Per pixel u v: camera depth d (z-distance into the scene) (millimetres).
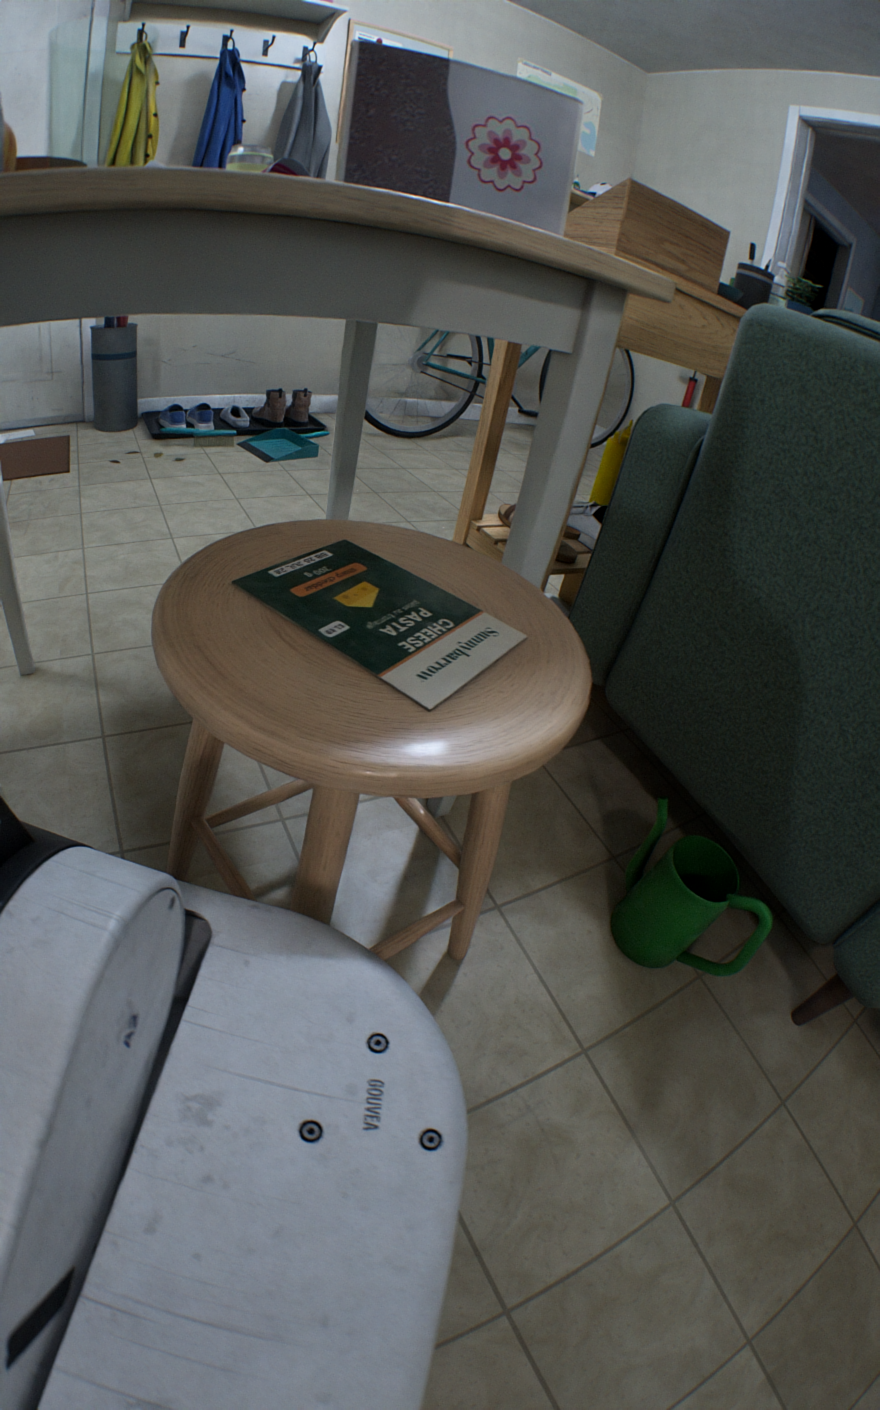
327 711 334
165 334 2210
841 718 491
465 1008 630
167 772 884
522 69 1713
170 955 242
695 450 641
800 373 459
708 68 1436
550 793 913
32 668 1020
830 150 1600
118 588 1277
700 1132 482
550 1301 352
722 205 1802
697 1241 376
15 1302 108
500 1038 599
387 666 367
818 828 527
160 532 1507
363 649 379
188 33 1361
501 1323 339
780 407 497
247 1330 149
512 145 424
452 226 311
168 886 220
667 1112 509
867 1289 248
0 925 164
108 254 304
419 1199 201
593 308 415
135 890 192
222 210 306
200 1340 143
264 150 606
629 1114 513
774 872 591
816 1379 180
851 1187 370
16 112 1395
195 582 430
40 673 1032
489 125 410
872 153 1357
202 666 354
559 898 757
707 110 1594
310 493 1800
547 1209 435
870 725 455
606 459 1155
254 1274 170
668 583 718
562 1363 293
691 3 983
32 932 165
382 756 309
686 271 702
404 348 2582
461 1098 246
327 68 1602
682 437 646
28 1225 119
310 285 358
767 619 580
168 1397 120
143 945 201
